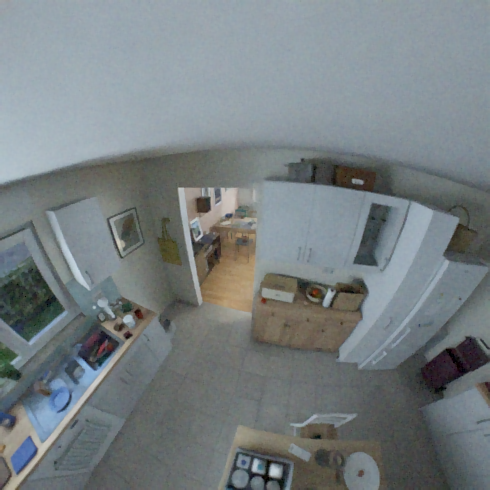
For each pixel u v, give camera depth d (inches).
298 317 64.31
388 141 15.40
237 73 6.28
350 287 61.21
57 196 35.42
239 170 60.48
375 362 50.59
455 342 38.27
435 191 38.23
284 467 19.24
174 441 36.89
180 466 28.75
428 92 3.69
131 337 48.97
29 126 5.16
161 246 87.25
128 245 69.59
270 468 17.26
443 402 24.52
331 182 52.41
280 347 79.92
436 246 29.13
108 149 23.10
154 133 19.04
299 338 71.50
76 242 36.24
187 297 107.90
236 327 93.30
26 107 3.56
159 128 16.79
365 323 52.62
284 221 51.24
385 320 44.94
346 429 37.12
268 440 26.32
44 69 2.34
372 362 54.08
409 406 35.71
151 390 55.38
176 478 24.85
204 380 63.57
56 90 3.66
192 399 54.55
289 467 17.49
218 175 63.71
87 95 5.19
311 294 66.69
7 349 44.22
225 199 190.09
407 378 47.23
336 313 59.10
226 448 36.41
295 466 19.48
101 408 29.97
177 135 23.11
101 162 41.46
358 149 28.81
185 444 36.48
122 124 12.02
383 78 4.24
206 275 126.81
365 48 2.95
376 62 3.44
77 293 44.93
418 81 3.38
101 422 28.16
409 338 42.12
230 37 3.54
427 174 37.36
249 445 25.37
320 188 43.37
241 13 2.45
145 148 32.50
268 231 54.43
